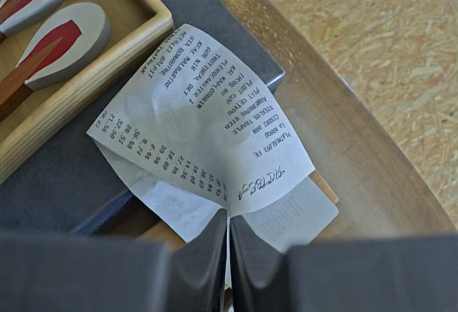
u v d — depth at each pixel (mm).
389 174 213
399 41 1197
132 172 154
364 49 1188
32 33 160
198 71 150
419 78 1178
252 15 227
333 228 208
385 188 212
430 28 1211
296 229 171
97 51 153
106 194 154
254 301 62
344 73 1173
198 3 168
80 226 152
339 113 218
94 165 156
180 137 154
